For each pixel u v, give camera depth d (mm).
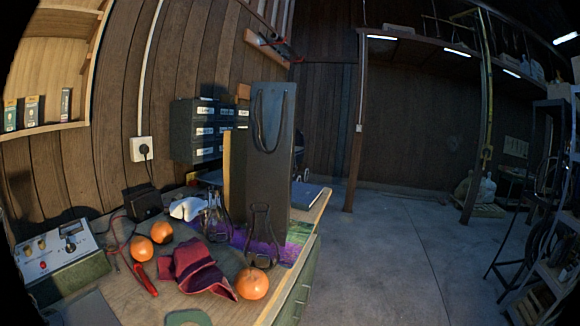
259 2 1056
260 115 389
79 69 219
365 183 3601
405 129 3181
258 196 417
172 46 551
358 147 2389
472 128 2665
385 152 3380
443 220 2220
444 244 1637
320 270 1413
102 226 311
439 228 2010
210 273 295
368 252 1659
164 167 645
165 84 579
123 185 458
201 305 223
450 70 2487
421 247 1655
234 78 998
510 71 1339
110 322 97
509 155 2343
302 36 3475
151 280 234
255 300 263
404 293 1069
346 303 1047
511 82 1604
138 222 392
